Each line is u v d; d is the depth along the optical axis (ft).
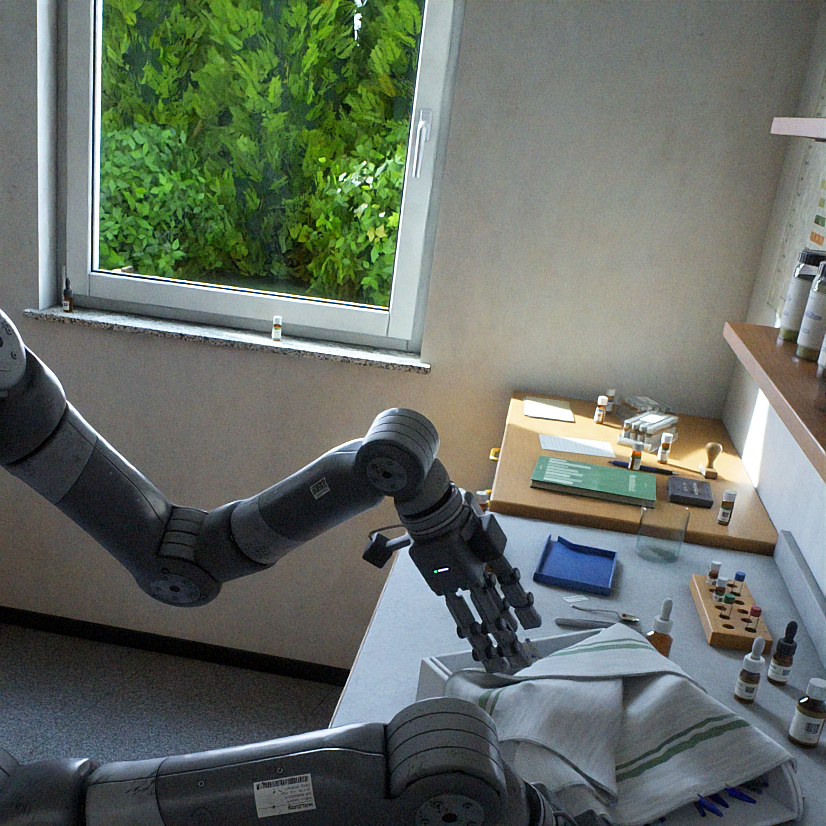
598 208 8.099
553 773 3.399
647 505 6.311
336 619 9.771
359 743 2.060
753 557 5.909
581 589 5.267
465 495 3.488
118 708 9.271
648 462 7.149
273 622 9.909
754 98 7.639
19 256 9.128
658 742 3.698
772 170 7.779
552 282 8.355
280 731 9.182
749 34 7.505
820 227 6.303
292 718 9.389
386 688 4.222
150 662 10.045
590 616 5.010
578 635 4.371
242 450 9.362
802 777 3.919
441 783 1.943
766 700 4.427
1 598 10.400
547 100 7.904
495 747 2.045
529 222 8.231
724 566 5.746
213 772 2.060
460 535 3.361
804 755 4.060
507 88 7.928
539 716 3.596
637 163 7.937
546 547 5.718
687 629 4.981
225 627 10.028
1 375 3.199
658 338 8.350
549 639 4.303
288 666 9.999
